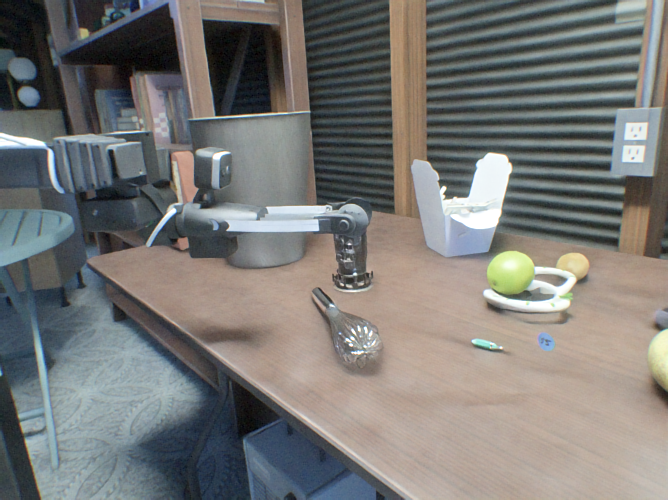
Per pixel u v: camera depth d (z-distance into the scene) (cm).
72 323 269.8
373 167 160.4
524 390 53.4
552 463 42.7
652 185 91.3
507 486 40.5
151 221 59.5
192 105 135.1
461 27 123.8
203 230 60.6
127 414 183.6
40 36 431.1
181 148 150.1
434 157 139.9
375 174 159.6
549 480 40.9
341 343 66.4
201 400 189.4
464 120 129.3
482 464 43.0
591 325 67.2
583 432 46.3
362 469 43.8
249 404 166.3
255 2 145.4
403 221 132.3
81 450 165.4
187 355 193.2
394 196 142.4
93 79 260.7
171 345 202.5
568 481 40.7
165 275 99.5
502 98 120.3
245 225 58.8
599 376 55.2
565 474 41.4
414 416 50.1
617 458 42.9
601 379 54.6
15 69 391.5
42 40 432.5
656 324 66.4
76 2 246.8
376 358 61.9
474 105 126.0
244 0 152.2
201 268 102.6
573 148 109.7
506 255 75.3
